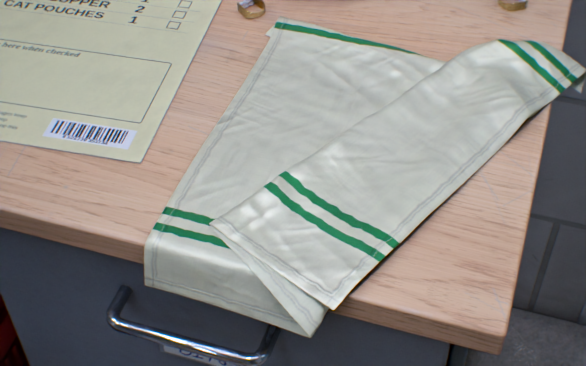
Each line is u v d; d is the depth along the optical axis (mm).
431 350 623
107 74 743
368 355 651
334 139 675
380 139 682
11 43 773
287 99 719
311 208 634
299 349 675
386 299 583
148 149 682
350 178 654
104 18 797
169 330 716
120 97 723
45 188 655
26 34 782
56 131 695
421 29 784
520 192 647
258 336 680
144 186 655
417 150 673
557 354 1419
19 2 816
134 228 627
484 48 733
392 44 769
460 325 570
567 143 1207
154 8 807
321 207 635
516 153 675
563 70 731
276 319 605
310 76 739
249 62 754
